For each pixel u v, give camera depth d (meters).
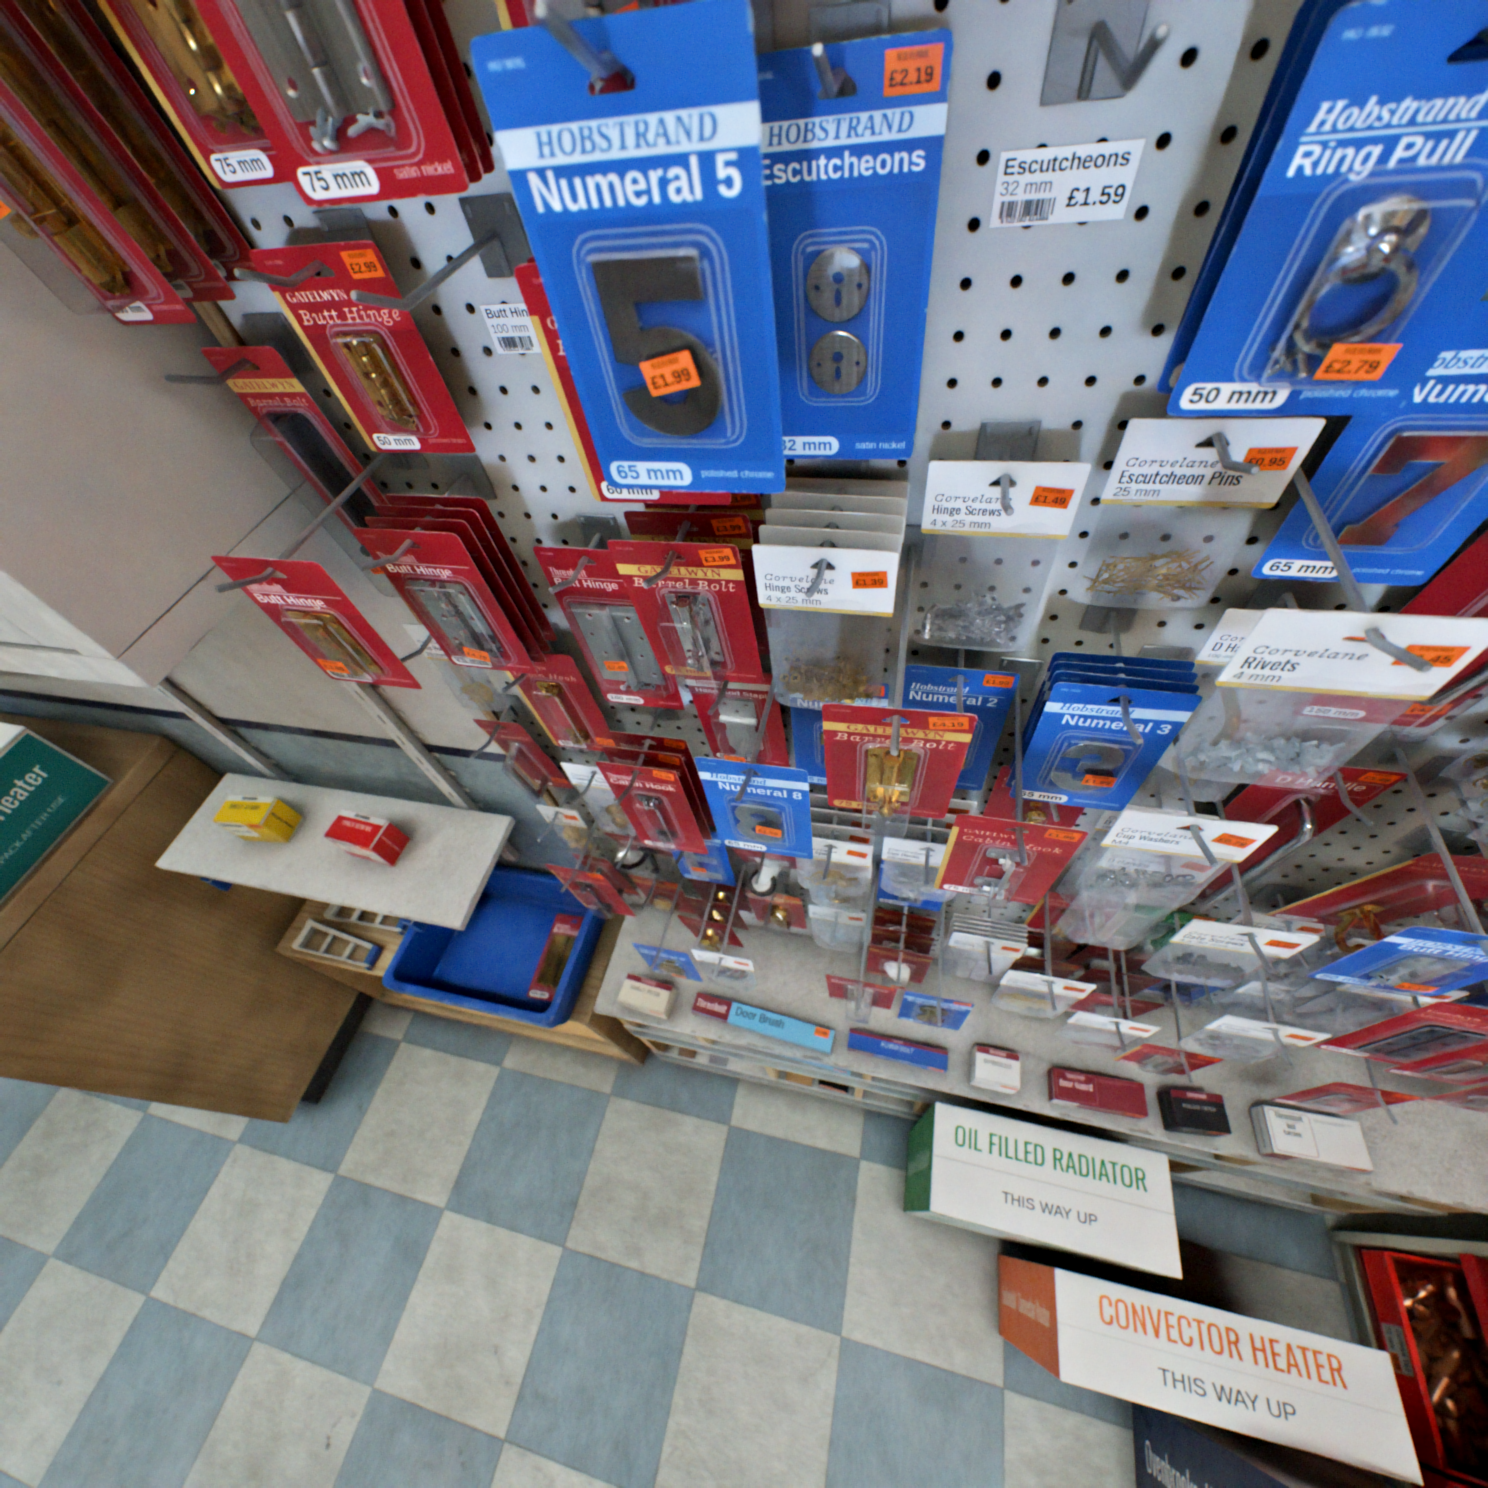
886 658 0.571
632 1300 1.317
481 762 0.966
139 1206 1.529
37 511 0.385
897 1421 1.171
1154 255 0.310
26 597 0.391
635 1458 1.183
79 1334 1.396
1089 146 0.285
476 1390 1.265
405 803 1.098
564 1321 1.310
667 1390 1.232
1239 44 0.253
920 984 1.125
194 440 0.463
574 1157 1.480
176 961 1.227
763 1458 1.164
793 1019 1.097
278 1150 1.564
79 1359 1.370
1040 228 0.312
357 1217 1.462
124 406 0.421
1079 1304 0.927
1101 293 0.327
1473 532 0.378
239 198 0.382
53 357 0.384
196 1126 1.620
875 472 0.432
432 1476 1.202
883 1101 1.441
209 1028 1.305
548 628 0.576
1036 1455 1.126
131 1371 1.347
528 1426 1.226
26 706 1.208
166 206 0.353
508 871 1.301
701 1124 1.488
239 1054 1.375
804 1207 1.373
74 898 1.060
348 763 1.083
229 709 1.016
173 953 1.220
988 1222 0.946
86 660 0.443
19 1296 1.451
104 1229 1.509
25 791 0.995
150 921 1.175
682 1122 1.495
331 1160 1.537
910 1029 1.085
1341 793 0.500
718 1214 1.384
